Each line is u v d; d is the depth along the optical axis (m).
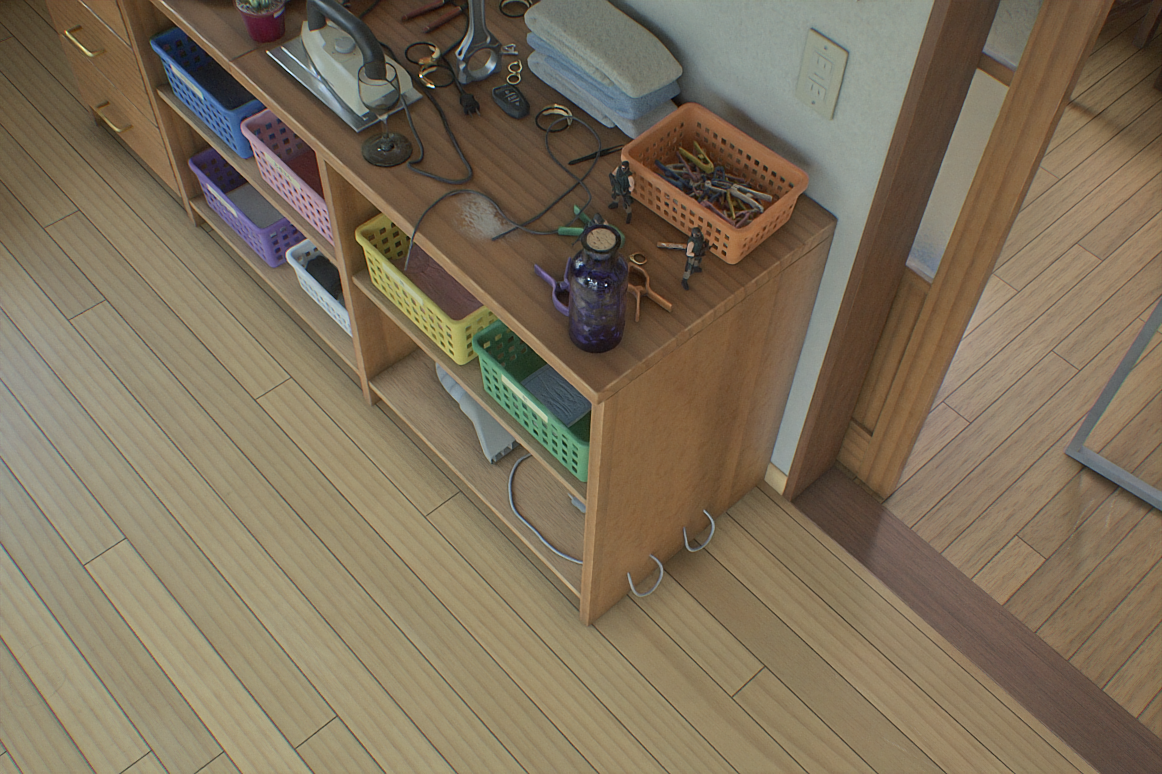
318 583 2.296
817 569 2.365
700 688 2.212
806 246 1.850
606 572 2.149
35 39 3.153
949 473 2.510
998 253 1.888
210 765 2.087
